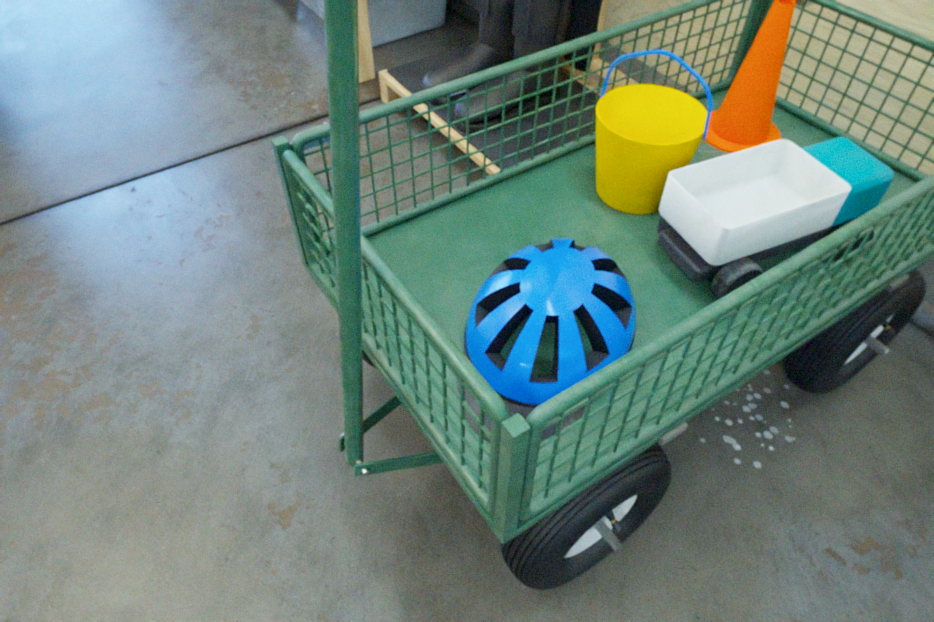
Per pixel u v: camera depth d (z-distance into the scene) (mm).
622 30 998
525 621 910
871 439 1101
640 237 975
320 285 911
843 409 1141
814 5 1254
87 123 1749
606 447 690
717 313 608
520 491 603
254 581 947
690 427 1117
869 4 1172
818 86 1314
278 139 795
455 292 901
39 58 1988
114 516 1013
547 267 777
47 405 1150
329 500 1030
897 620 910
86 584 944
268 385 1178
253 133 1716
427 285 910
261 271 1372
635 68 1709
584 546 909
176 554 973
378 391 1168
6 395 1164
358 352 729
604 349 761
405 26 2126
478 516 1012
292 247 1422
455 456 714
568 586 941
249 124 1744
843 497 1032
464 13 2189
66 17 2175
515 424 526
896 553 972
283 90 1860
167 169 1624
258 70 1937
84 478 1056
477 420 601
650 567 959
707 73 1526
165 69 1942
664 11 1031
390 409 957
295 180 812
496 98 1514
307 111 1786
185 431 1114
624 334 777
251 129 1728
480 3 1550
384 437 1106
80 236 1447
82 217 1490
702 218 809
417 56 1992
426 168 1612
